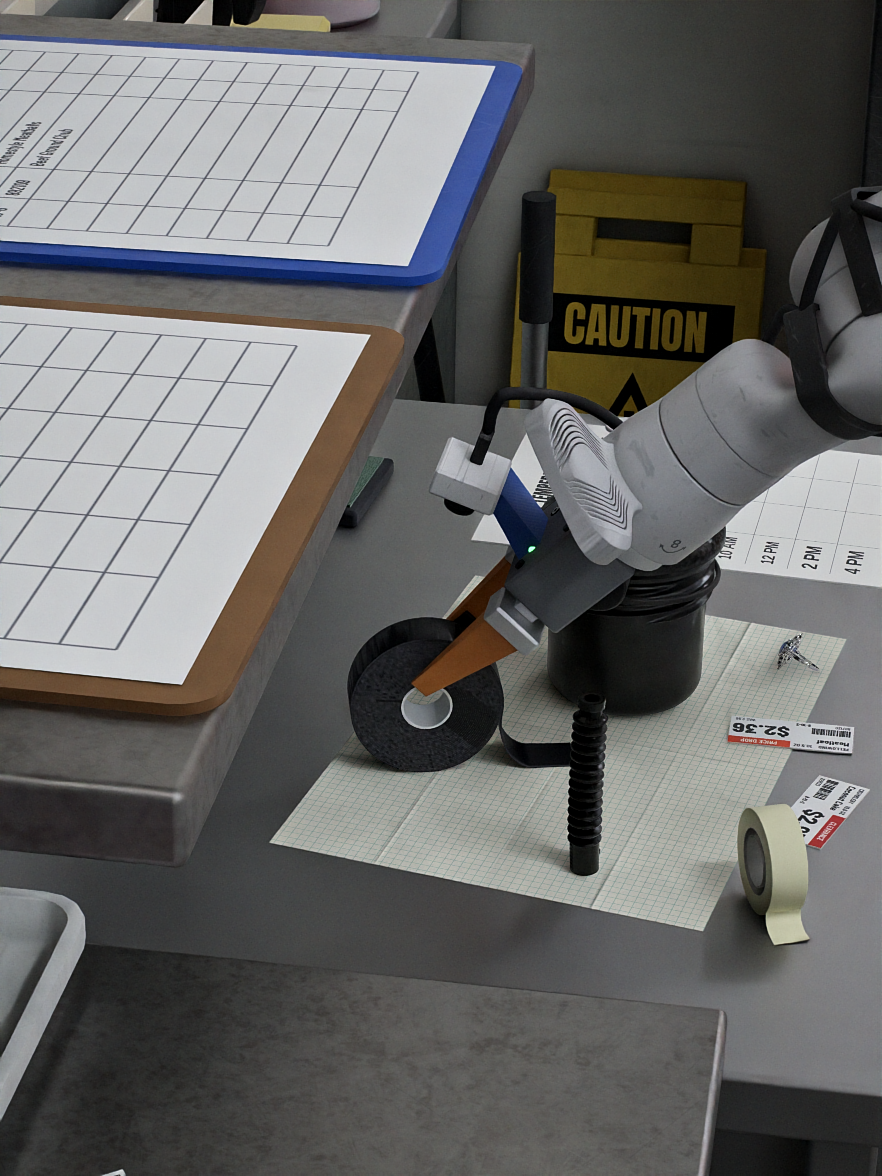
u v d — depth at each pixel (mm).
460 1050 1269
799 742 1630
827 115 3223
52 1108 1228
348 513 1868
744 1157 1450
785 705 1670
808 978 1426
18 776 620
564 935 1457
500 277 3374
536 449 1452
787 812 1460
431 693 1565
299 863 1514
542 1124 1223
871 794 1583
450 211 932
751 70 3214
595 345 3291
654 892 1493
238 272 886
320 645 1729
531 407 2389
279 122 1011
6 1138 1209
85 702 646
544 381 2383
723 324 3266
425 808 1564
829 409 1394
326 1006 1297
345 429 777
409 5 1884
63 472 749
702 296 3265
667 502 1454
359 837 1537
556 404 1455
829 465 1967
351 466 784
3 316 845
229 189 947
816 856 1526
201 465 754
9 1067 1204
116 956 1330
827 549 1851
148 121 1010
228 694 650
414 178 959
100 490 740
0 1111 1189
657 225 3314
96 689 648
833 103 3215
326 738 1631
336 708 1661
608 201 3265
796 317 1399
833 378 1387
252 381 804
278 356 821
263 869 1508
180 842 620
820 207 3272
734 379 1428
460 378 3440
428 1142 1211
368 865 1513
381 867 1512
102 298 868
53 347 825
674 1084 1249
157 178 956
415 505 1904
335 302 868
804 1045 1376
